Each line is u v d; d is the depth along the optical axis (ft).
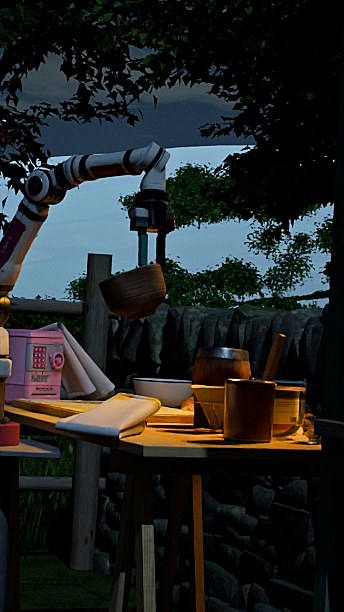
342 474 8.715
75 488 21.859
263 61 32.639
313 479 16.698
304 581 16.543
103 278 21.805
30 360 13.748
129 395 11.339
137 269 10.622
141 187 11.041
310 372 17.190
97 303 21.796
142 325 21.976
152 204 10.949
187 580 19.222
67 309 21.978
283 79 31.333
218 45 30.108
